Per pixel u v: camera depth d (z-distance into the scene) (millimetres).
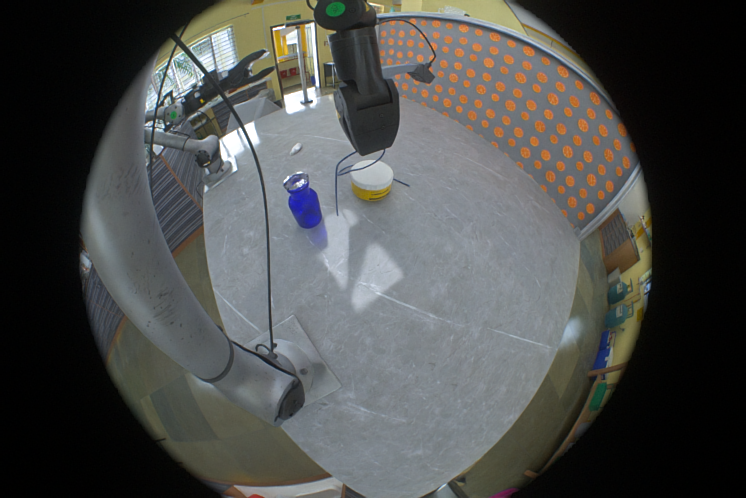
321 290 297
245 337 247
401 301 291
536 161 454
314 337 260
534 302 279
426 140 540
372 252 333
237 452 390
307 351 240
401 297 295
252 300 281
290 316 266
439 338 260
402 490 93
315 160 464
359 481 114
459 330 265
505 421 156
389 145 278
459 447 146
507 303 283
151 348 606
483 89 446
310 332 263
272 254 326
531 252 340
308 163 458
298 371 207
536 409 516
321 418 191
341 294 295
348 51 126
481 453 123
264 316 270
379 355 249
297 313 277
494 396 194
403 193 405
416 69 191
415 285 305
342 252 332
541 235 369
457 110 633
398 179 428
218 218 369
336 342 258
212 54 1022
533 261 328
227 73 192
